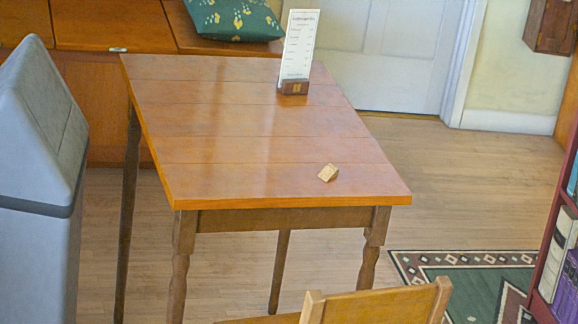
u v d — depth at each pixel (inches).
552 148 207.03
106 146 151.76
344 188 105.13
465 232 170.94
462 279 159.27
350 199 104.46
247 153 104.98
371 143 114.40
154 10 156.55
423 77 196.71
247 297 140.52
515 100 204.57
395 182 109.16
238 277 143.39
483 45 195.24
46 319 102.48
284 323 105.53
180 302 102.03
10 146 93.58
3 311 101.28
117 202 148.69
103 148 151.69
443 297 90.80
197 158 101.45
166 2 160.12
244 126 109.17
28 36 101.55
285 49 115.70
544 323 154.34
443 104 200.72
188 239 99.05
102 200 147.96
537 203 186.55
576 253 148.25
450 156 190.67
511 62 199.83
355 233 160.89
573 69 204.18
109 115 149.46
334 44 185.95
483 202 180.75
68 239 99.48
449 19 193.05
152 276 137.84
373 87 193.07
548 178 195.85
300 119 113.99
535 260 170.23
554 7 191.96
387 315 89.13
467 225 172.91
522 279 164.43
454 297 154.82
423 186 178.83
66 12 147.86
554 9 192.17
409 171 181.54
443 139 195.30
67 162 98.69
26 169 94.90
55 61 141.99
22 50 98.92
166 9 158.02
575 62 203.49
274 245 151.96
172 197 94.94
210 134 105.83
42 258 99.36
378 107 195.60
